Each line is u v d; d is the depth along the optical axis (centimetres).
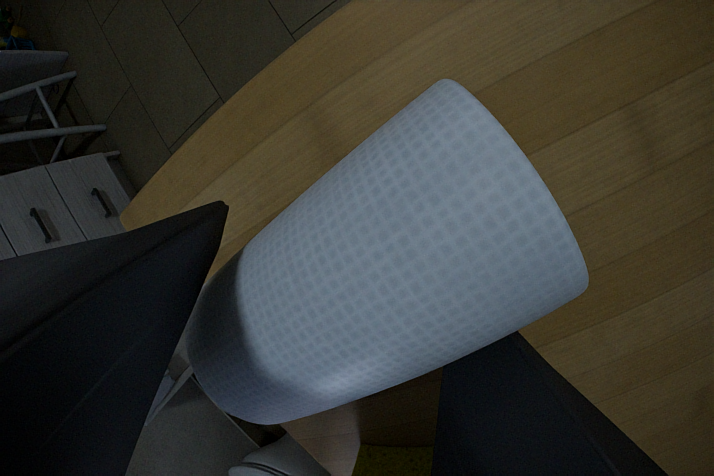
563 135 6.4
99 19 88.1
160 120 98.1
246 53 83.0
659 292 7.0
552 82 6.0
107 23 88.1
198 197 9.5
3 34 97.8
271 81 7.6
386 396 10.8
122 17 86.1
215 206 6.0
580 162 6.5
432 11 6.1
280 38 79.3
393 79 6.9
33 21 94.5
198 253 5.5
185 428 120.4
